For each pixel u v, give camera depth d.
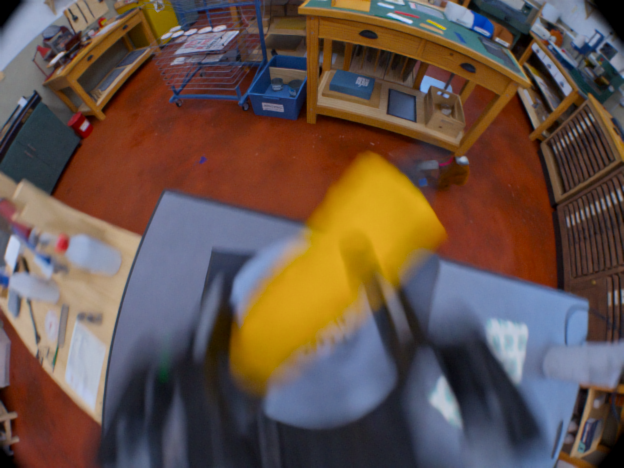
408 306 0.089
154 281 0.409
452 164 1.269
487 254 1.339
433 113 1.298
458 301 0.395
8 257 0.423
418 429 0.320
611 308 0.627
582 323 0.352
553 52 1.069
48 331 0.388
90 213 1.449
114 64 1.954
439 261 0.413
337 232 0.085
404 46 0.883
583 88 0.867
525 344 0.355
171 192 0.472
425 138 1.451
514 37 1.534
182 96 1.628
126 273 0.452
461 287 0.404
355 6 0.801
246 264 0.418
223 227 0.443
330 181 1.495
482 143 1.646
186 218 0.449
